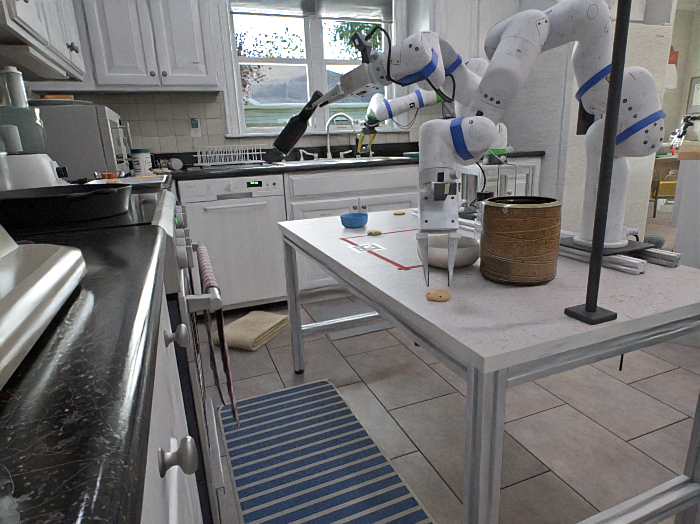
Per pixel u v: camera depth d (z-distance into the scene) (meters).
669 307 0.804
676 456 1.427
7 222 0.709
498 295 0.902
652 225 4.899
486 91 0.940
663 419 1.611
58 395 0.214
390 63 1.040
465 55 3.178
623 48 0.654
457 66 1.166
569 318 0.775
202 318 2.725
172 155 2.908
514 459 1.444
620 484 1.323
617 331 0.754
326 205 2.741
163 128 2.865
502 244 0.939
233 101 2.975
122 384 0.226
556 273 0.977
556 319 0.773
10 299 0.251
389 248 1.339
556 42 0.976
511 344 0.687
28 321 0.244
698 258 2.044
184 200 2.432
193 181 2.426
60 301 0.303
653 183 5.193
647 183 3.445
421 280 1.020
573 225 3.264
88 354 0.256
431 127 0.887
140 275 0.418
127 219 0.756
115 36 2.395
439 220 0.884
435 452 1.492
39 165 1.289
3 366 0.205
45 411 0.201
